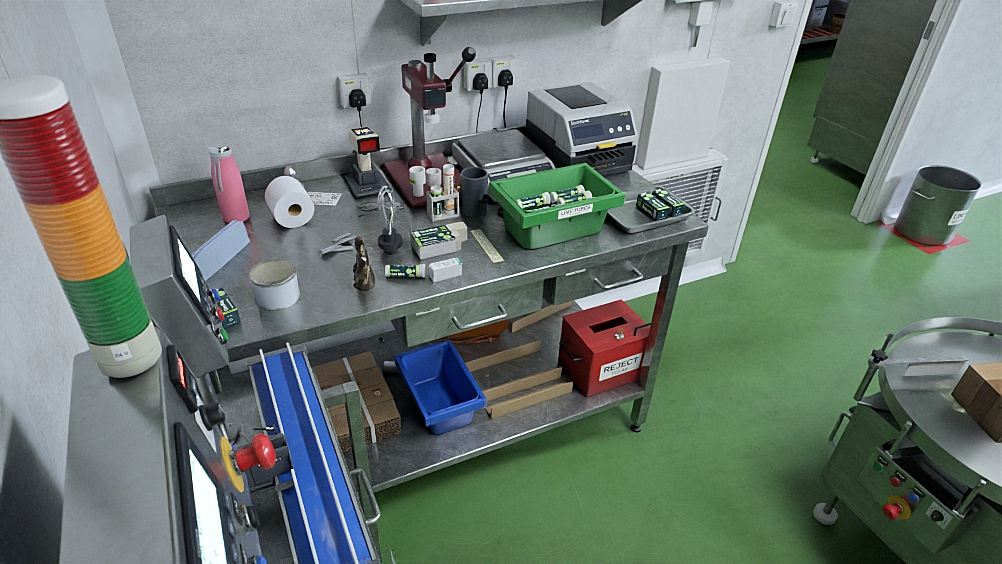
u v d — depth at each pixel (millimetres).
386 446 2004
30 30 1076
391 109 2042
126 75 1680
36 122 418
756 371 2629
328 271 1609
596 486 2167
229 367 2188
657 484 2180
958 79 3223
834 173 4082
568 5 2104
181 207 1838
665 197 1873
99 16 1584
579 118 1939
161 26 1654
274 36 1780
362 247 1508
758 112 2749
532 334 2442
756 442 2335
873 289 3101
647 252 1825
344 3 1810
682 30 2350
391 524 2035
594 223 1742
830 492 2172
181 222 1774
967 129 3506
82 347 894
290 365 1341
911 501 1645
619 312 2232
